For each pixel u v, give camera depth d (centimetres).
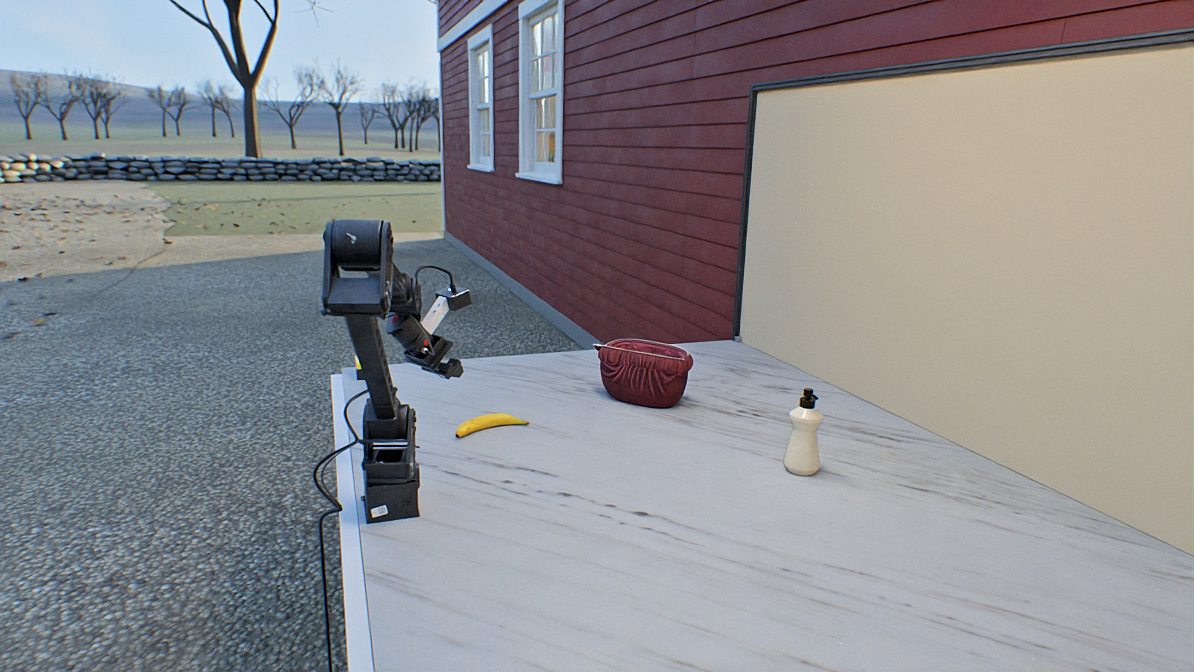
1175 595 111.9
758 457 158.6
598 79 455.6
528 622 101.8
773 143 229.4
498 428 171.2
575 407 186.3
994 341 157.5
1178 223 122.3
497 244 750.5
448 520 128.8
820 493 142.5
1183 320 122.4
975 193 159.8
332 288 101.1
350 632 99.3
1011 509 138.0
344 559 116.6
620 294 441.2
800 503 138.3
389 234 103.9
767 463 155.7
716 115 321.8
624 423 176.3
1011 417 154.6
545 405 187.2
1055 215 142.7
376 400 121.8
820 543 124.3
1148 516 129.6
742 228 245.8
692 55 338.5
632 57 404.1
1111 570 118.3
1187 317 121.8
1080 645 99.8
